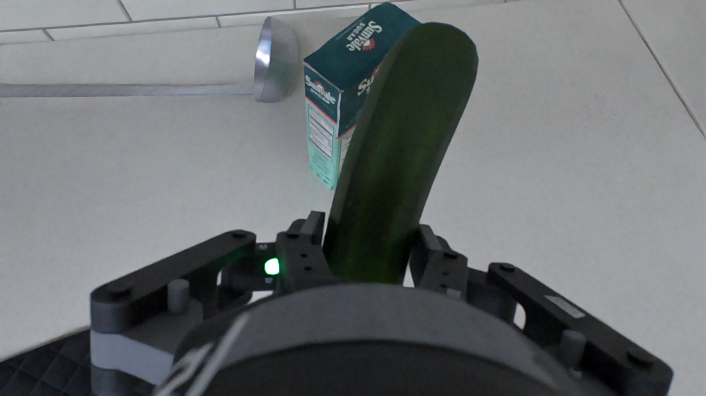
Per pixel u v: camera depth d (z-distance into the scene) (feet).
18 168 1.335
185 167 1.373
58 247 1.236
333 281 0.302
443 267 0.377
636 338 1.226
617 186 1.443
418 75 0.528
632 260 1.329
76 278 1.201
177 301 0.318
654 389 0.272
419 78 0.527
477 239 1.327
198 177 1.360
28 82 1.476
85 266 1.217
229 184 1.356
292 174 1.386
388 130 0.535
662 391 0.272
